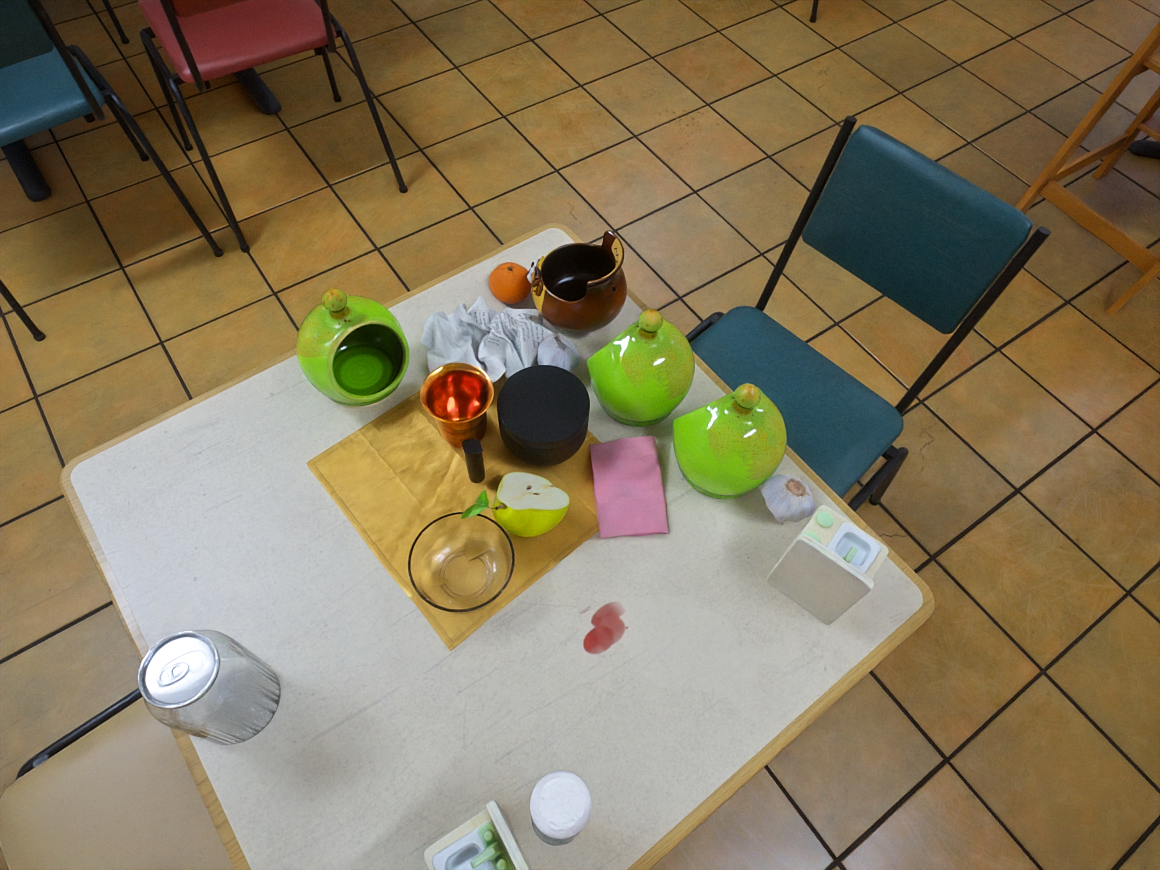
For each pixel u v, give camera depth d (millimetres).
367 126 2347
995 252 1105
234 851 689
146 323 1922
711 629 811
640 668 787
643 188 2253
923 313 1235
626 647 798
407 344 912
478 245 2107
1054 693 1534
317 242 2089
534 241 1095
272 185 2196
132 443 899
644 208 2209
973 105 2523
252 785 716
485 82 2484
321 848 692
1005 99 2546
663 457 918
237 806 707
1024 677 1548
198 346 1892
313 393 946
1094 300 2092
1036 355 1984
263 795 712
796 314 2024
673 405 893
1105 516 1747
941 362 1259
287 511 862
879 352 1969
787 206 2238
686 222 2187
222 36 1817
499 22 2660
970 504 1749
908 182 1142
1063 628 1605
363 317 860
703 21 2713
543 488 842
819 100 2505
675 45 2631
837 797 1418
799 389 1350
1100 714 1516
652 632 807
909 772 1446
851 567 715
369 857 690
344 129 2336
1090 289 2113
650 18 2710
